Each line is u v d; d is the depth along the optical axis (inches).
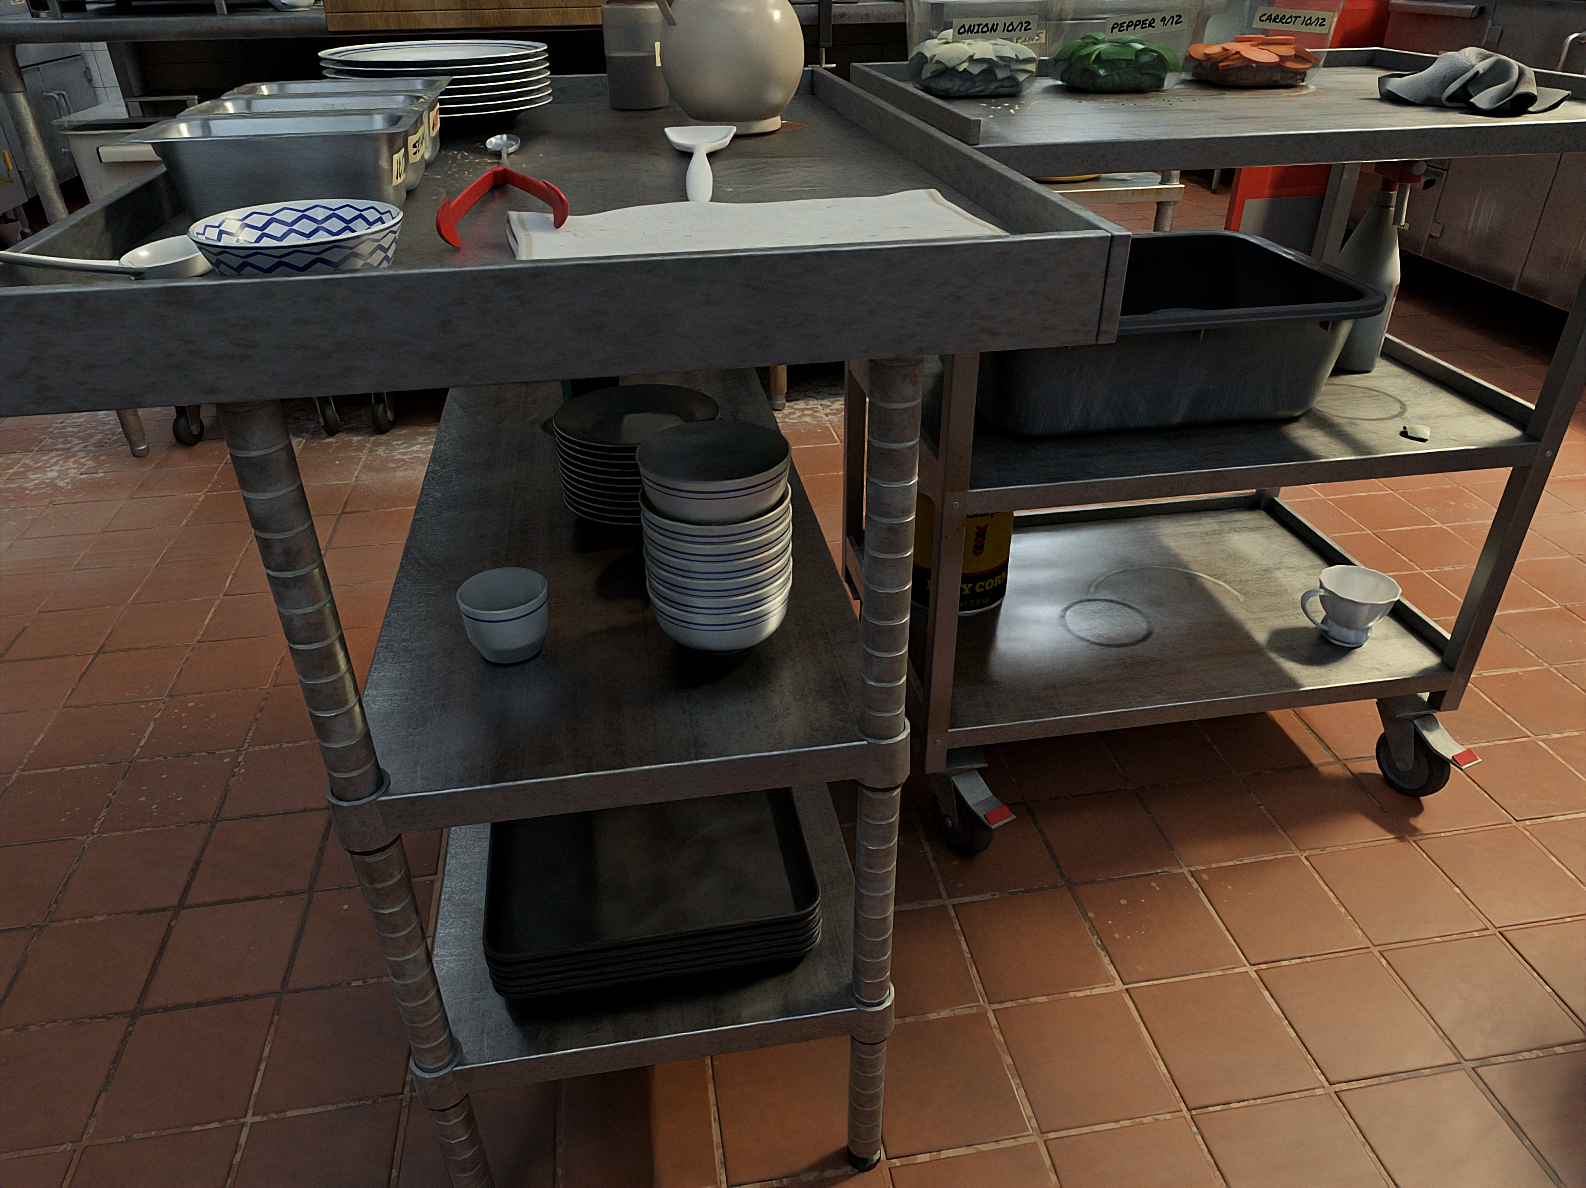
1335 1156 41.62
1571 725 63.87
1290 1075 44.58
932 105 41.35
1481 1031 46.28
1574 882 53.39
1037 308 23.72
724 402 52.63
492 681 33.07
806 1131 42.73
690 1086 44.50
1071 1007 47.55
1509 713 64.92
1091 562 65.11
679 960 36.56
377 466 97.36
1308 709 65.47
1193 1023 46.77
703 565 30.87
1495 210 119.57
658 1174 41.34
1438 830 56.58
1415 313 132.14
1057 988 48.40
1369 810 57.91
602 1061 35.57
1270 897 52.78
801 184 34.09
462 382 22.48
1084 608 60.69
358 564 82.02
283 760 62.52
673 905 37.84
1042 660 56.41
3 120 165.94
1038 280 23.39
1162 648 57.22
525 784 29.16
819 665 33.59
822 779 30.80
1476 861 54.67
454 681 33.10
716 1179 41.14
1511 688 67.04
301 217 24.53
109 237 27.02
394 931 31.11
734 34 39.60
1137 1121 43.02
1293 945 50.27
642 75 48.20
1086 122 41.92
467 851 42.86
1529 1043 45.75
